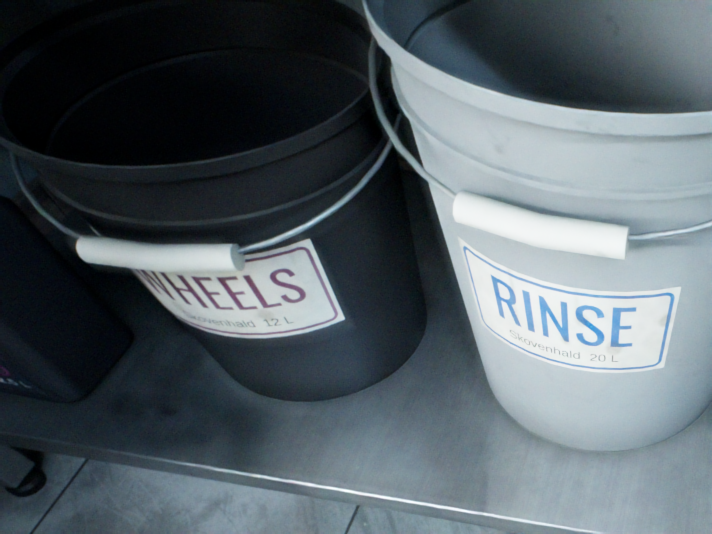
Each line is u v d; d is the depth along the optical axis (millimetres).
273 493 749
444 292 709
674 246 383
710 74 526
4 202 500
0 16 696
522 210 346
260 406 611
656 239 374
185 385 619
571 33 519
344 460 583
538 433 605
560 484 583
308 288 496
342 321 543
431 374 644
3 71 436
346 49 521
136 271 481
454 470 584
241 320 505
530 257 397
